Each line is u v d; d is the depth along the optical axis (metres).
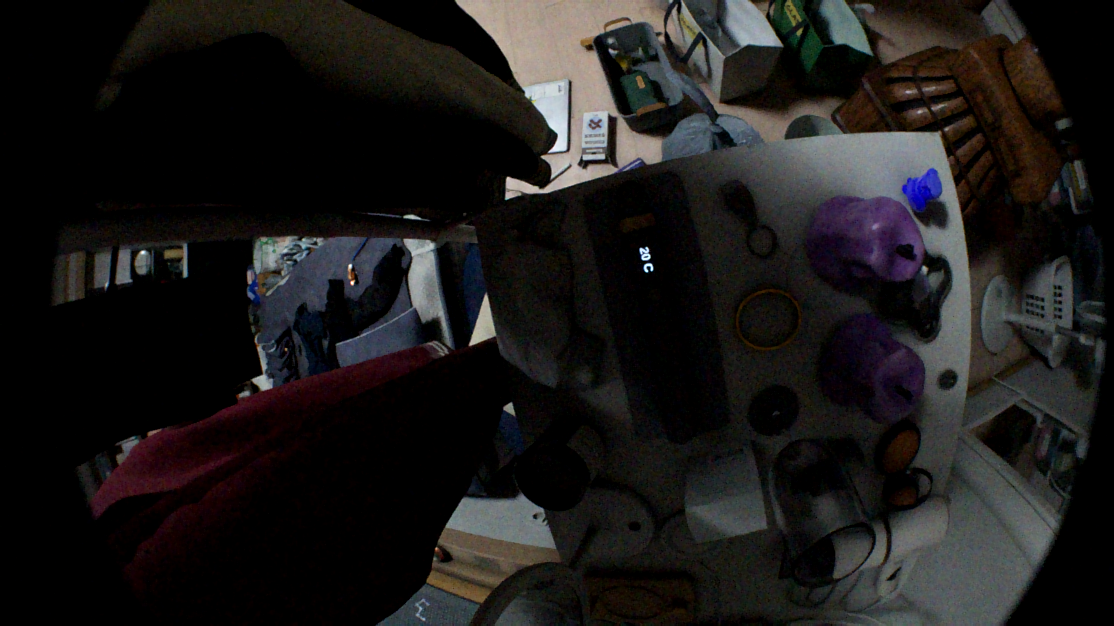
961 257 0.200
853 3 0.598
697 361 0.327
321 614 0.062
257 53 0.078
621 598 0.383
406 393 0.228
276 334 1.392
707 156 0.301
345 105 0.154
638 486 0.368
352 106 0.159
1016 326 0.492
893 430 0.247
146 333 0.093
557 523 0.398
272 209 0.243
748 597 0.333
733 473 0.274
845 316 0.271
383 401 0.205
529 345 0.353
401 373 0.508
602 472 0.381
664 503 0.360
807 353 0.290
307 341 1.289
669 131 0.985
